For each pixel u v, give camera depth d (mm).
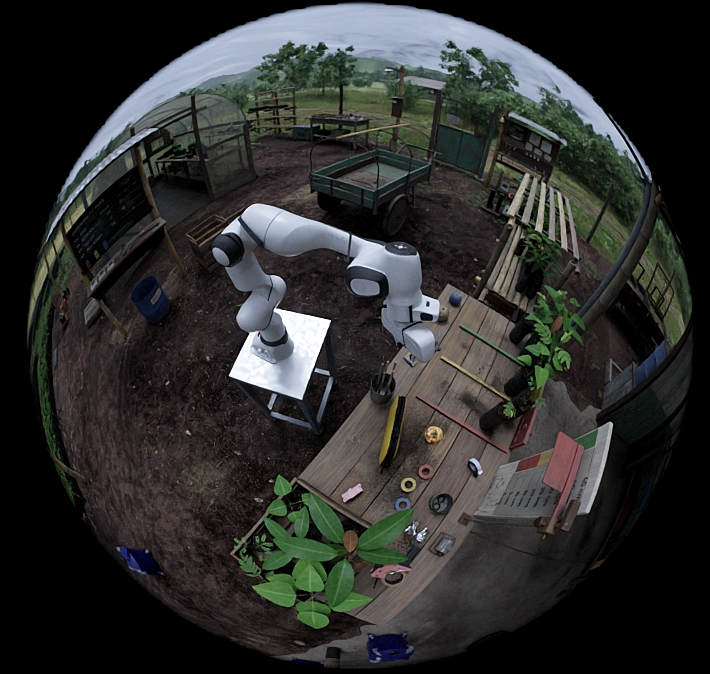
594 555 772
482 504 855
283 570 582
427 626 854
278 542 477
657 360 1048
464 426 1071
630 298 2148
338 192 2587
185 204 3784
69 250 946
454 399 1159
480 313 1448
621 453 1522
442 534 800
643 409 1193
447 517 860
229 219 2794
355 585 680
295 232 574
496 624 647
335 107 10686
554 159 2990
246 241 622
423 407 1136
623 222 6548
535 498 549
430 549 765
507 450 1000
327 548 467
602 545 814
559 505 386
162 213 3700
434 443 1036
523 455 1706
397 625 896
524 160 3496
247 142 3437
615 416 1568
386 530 509
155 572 731
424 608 1004
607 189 6080
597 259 3543
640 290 2263
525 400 969
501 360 1279
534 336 1159
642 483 933
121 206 1376
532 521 1362
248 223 570
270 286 904
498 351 1306
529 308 1810
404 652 463
